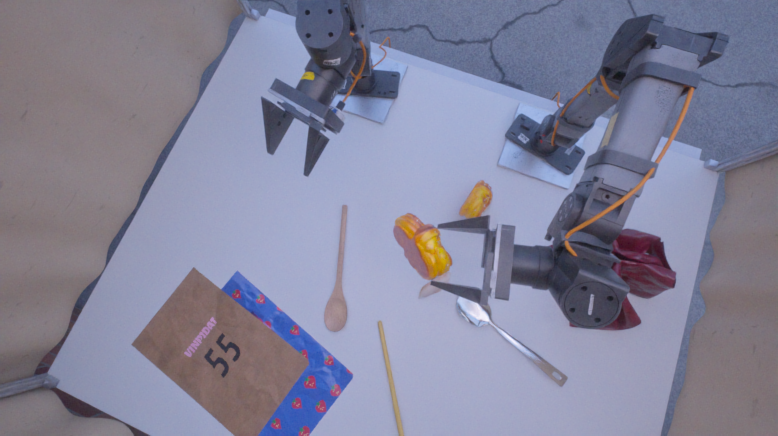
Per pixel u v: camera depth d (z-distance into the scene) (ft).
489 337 2.481
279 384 2.463
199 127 2.929
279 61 3.035
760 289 2.065
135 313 2.618
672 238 2.578
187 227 2.746
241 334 2.546
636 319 2.251
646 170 1.278
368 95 2.874
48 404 2.422
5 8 1.655
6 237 2.050
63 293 2.523
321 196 2.756
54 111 2.049
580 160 2.668
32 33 1.782
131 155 2.641
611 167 1.303
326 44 1.352
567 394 2.383
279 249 2.679
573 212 1.343
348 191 2.756
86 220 2.452
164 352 2.543
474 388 2.414
